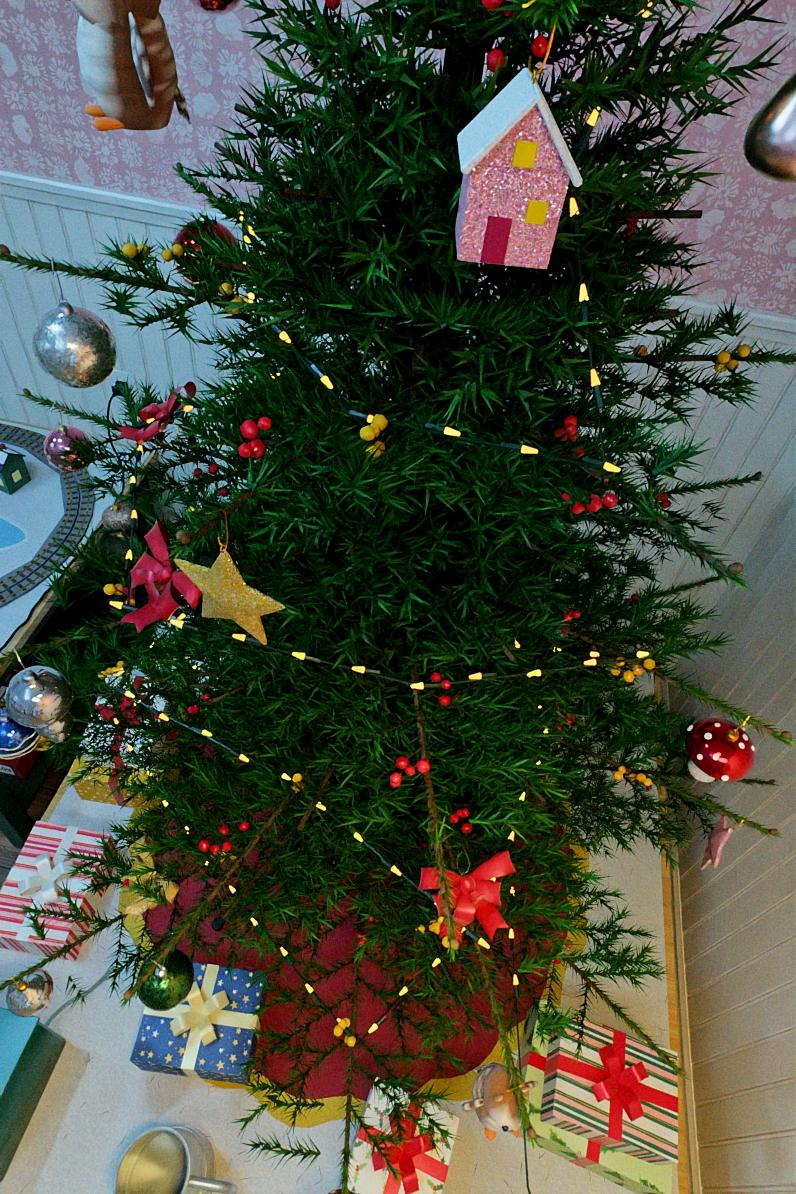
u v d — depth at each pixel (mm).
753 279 1324
